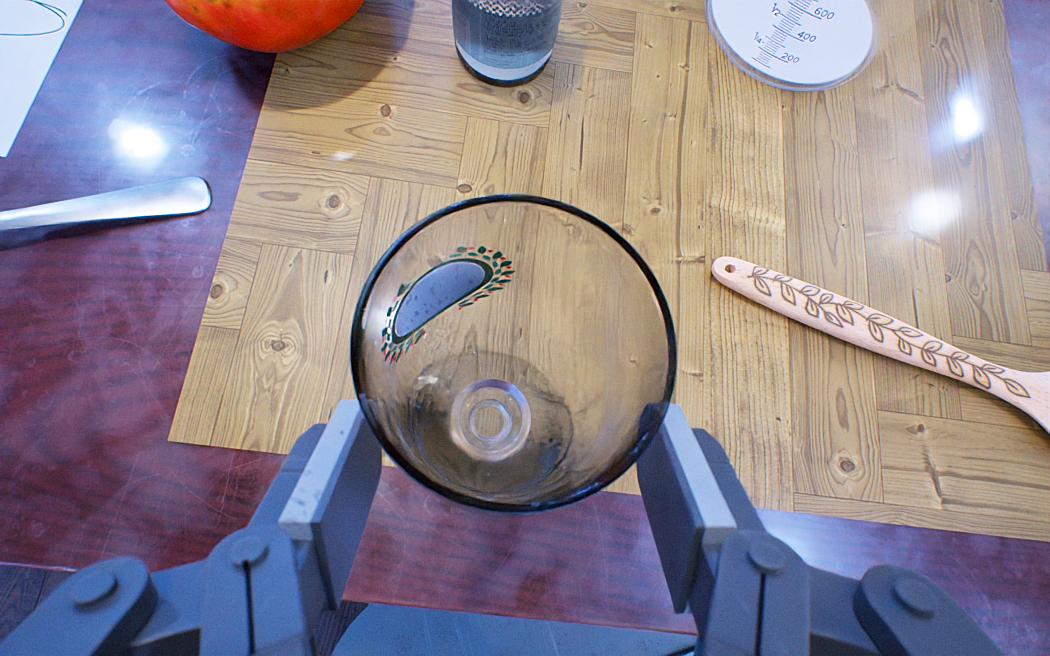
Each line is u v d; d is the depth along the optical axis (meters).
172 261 0.292
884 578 0.077
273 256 0.297
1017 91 0.373
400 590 0.259
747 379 0.301
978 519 0.291
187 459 0.267
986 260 0.334
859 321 0.299
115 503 0.259
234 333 0.284
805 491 0.287
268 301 0.290
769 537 0.084
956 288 0.327
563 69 0.346
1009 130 0.363
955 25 0.384
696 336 0.305
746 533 0.084
